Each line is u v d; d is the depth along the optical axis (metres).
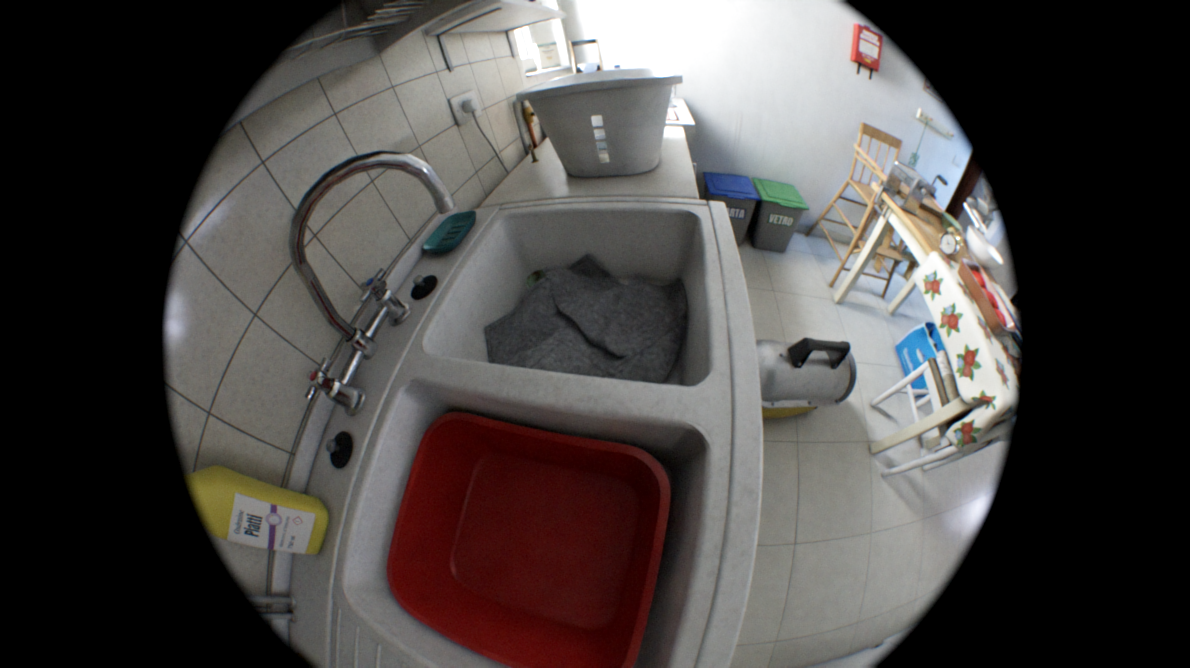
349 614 0.152
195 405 0.095
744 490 0.207
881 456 0.779
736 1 0.522
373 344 0.340
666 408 0.265
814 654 0.399
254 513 0.116
